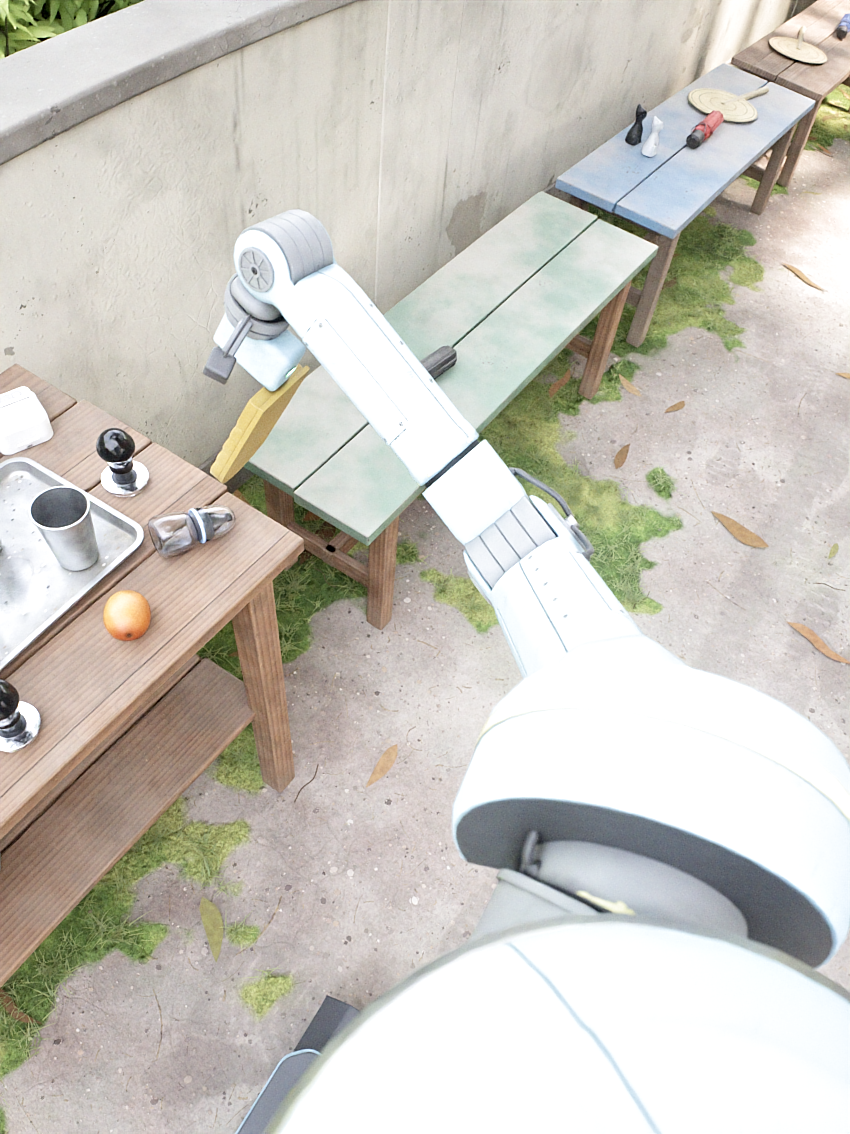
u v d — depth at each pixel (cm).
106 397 169.1
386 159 202.8
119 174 141.8
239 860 174.1
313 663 199.9
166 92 139.4
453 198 239.3
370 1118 29.0
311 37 159.3
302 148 176.8
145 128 140.5
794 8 403.6
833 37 331.2
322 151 182.6
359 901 172.0
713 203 322.6
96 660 108.3
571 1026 30.4
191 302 174.8
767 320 285.9
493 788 43.4
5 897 134.6
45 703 104.6
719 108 270.8
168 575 116.2
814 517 239.8
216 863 173.4
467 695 199.2
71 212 138.1
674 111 269.0
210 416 200.1
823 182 343.4
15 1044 152.2
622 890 41.2
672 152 253.2
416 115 202.6
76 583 113.8
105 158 137.3
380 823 180.9
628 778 39.3
